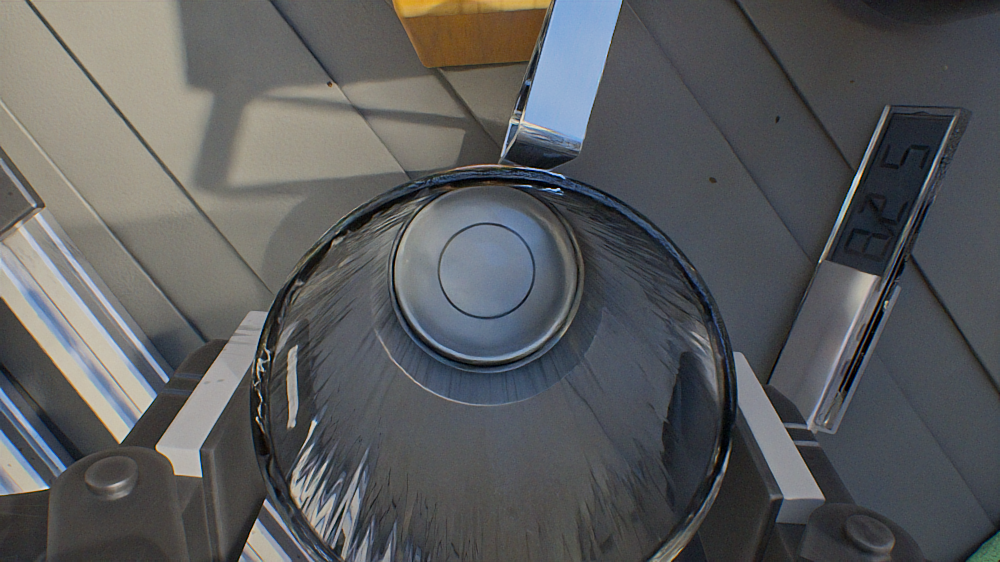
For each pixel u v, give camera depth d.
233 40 0.222
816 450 0.098
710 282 0.236
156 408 0.094
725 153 0.229
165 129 0.225
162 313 0.234
